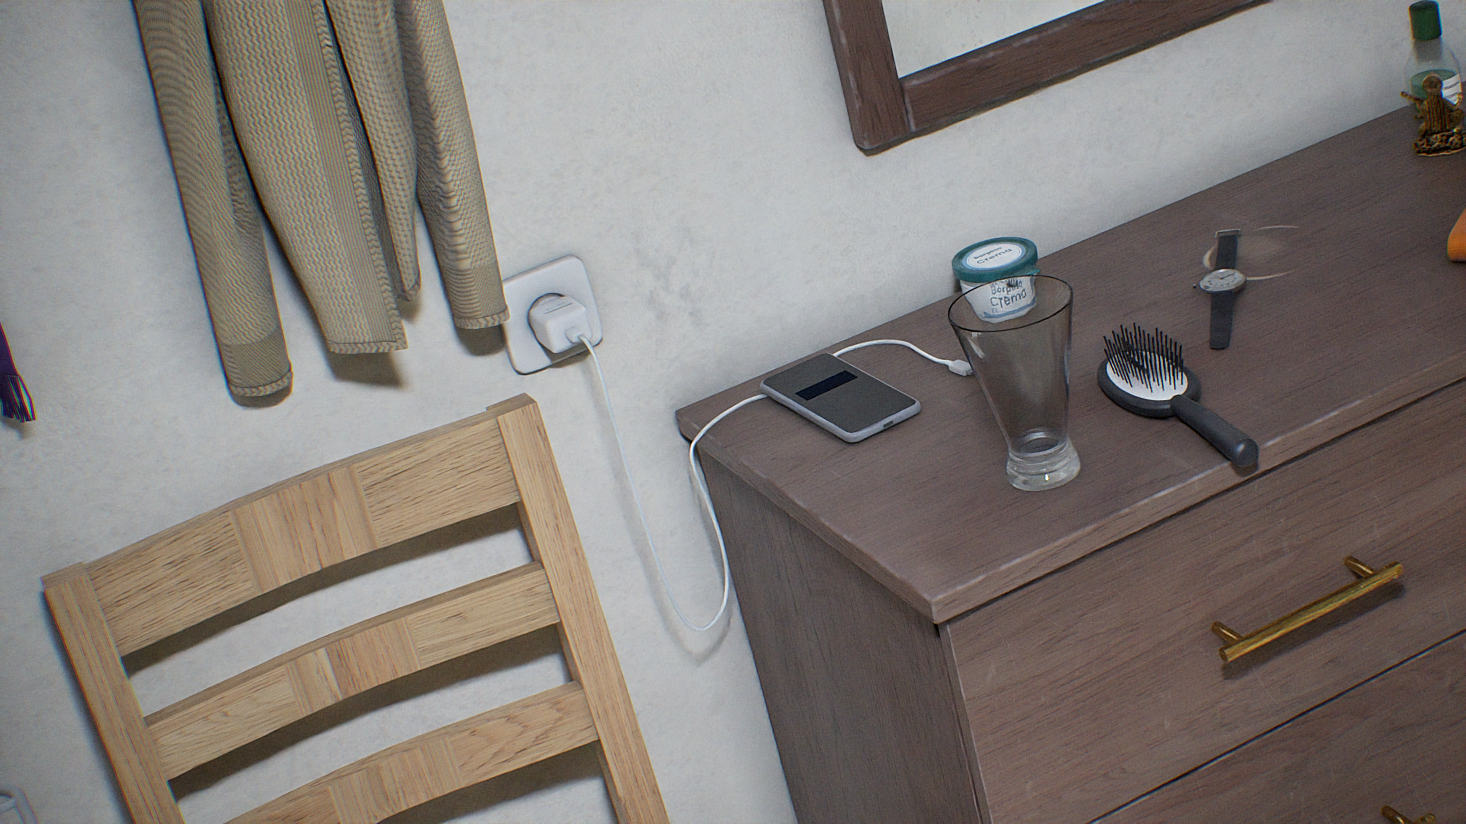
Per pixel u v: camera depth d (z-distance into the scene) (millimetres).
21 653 2125
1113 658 2066
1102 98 2458
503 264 2226
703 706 2446
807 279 2367
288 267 2138
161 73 1986
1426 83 2458
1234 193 2500
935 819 2166
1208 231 2435
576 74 2207
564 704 2245
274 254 2130
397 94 2058
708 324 2334
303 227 2038
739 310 2344
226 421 2151
